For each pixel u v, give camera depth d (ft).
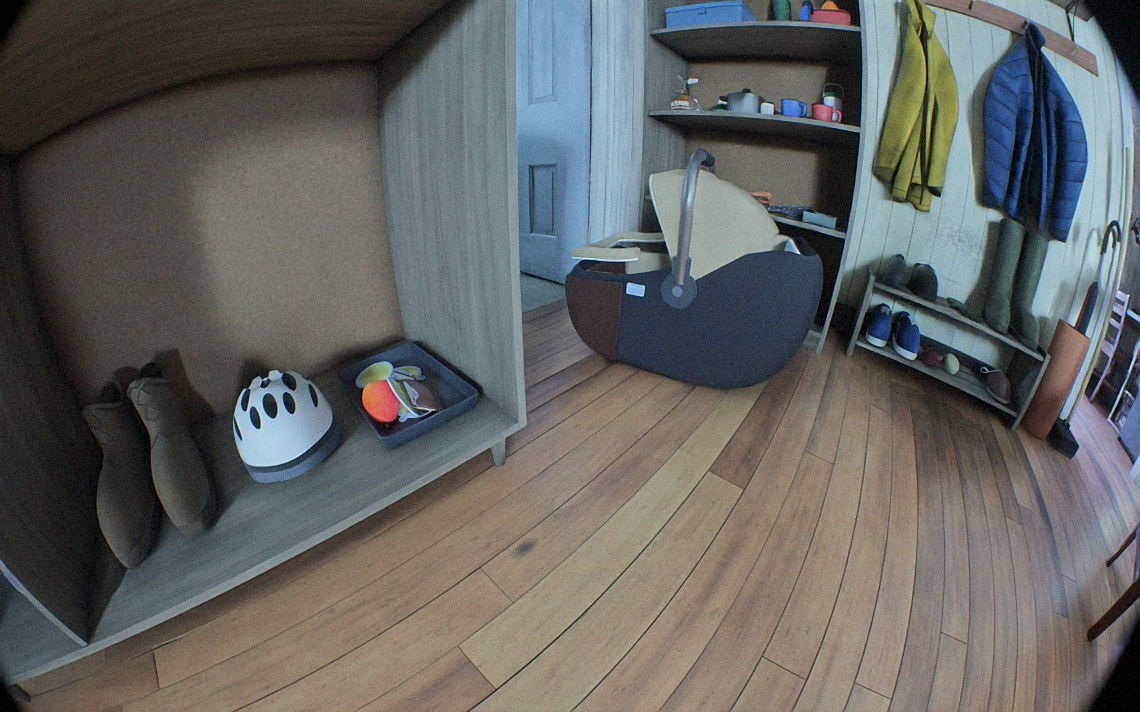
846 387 3.025
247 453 1.420
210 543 1.128
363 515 1.488
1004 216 1.976
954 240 2.680
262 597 1.279
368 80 1.974
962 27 1.253
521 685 1.132
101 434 0.907
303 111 1.761
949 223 2.664
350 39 1.460
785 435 2.472
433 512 1.942
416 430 1.899
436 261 2.163
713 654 1.196
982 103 1.614
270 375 1.747
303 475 1.618
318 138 1.926
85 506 0.829
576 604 1.479
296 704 0.865
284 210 1.961
